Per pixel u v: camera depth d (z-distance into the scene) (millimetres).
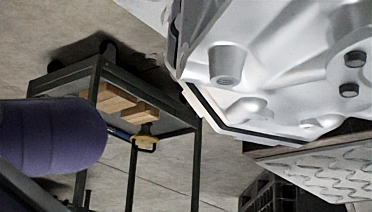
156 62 2477
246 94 296
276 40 236
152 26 473
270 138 342
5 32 2306
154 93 2405
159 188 4594
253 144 675
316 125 314
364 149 626
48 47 2407
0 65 2602
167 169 4056
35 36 2323
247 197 4584
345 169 698
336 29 205
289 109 302
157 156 3776
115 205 5310
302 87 275
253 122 325
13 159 117
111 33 2261
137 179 4369
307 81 254
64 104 126
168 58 344
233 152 3597
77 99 130
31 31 2286
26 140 117
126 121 2665
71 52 2437
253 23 235
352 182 754
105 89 2233
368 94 234
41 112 121
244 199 4574
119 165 4035
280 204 3552
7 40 2370
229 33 246
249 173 4025
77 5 2082
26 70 2636
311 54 243
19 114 119
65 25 2224
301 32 225
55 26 2236
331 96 279
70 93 2390
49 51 2441
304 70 248
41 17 2178
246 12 227
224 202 4921
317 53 240
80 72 2197
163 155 3747
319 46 235
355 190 791
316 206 3409
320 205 3413
